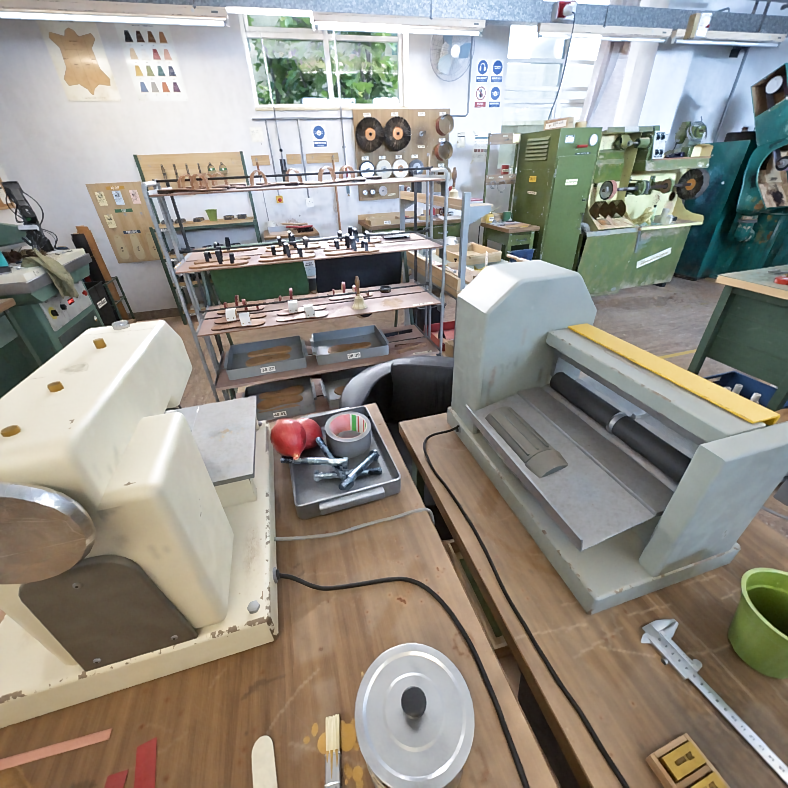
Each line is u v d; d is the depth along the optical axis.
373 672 0.376
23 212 2.245
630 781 0.427
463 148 4.315
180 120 3.500
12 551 0.291
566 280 0.748
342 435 0.864
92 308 2.848
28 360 2.137
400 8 3.079
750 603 0.483
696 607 0.588
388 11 3.067
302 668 0.467
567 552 0.623
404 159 4.159
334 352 2.082
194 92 3.430
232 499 0.614
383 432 0.874
